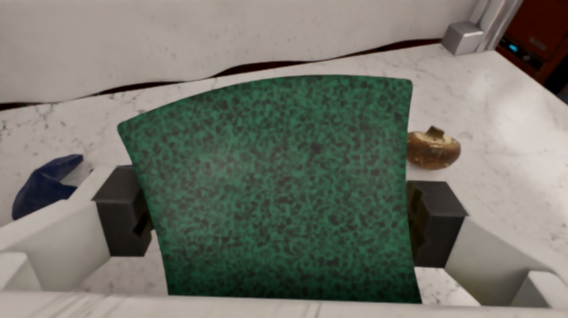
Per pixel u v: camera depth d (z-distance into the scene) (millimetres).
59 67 381
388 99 81
